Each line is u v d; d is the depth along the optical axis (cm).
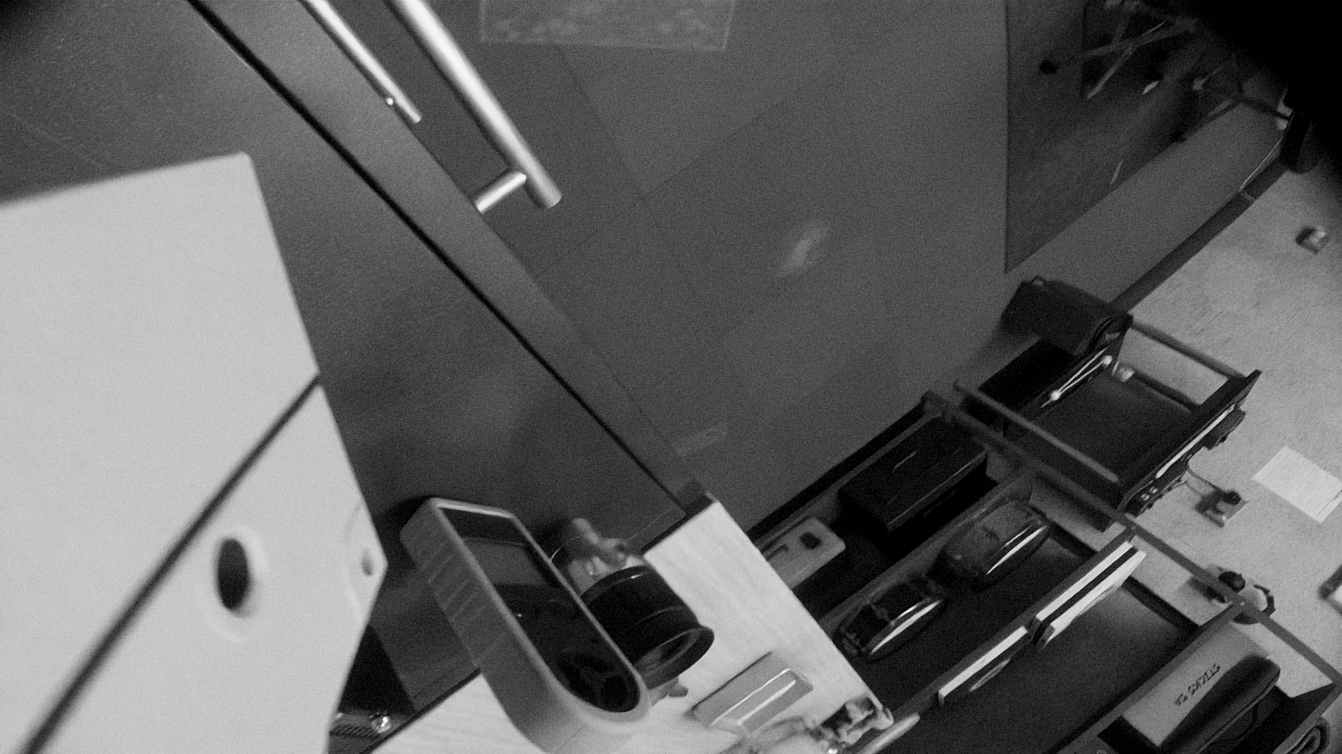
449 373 23.0
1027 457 223.5
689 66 113.5
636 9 101.8
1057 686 226.3
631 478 32.9
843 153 145.7
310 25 14.3
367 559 6.7
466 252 20.6
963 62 143.2
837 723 108.9
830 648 76.5
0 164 12.7
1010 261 214.0
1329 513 212.8
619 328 149.5
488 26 93.4
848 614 228.7
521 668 21.0
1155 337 234.1
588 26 100.3
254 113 14.8
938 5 128.4
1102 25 155.3
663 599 28.7
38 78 12.0
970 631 246.9
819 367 201.2
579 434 28.6
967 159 168.0
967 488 248.6
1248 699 168.0
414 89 95.0
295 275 18.1
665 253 141.1
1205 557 220.6
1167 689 183.4
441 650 35.1
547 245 125.6
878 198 161.8
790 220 152.4
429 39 22.3
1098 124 185.4
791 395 204.3
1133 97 184.8
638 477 33.1
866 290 186.0
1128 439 256.4
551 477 29.7
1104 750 183.7
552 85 104.6
